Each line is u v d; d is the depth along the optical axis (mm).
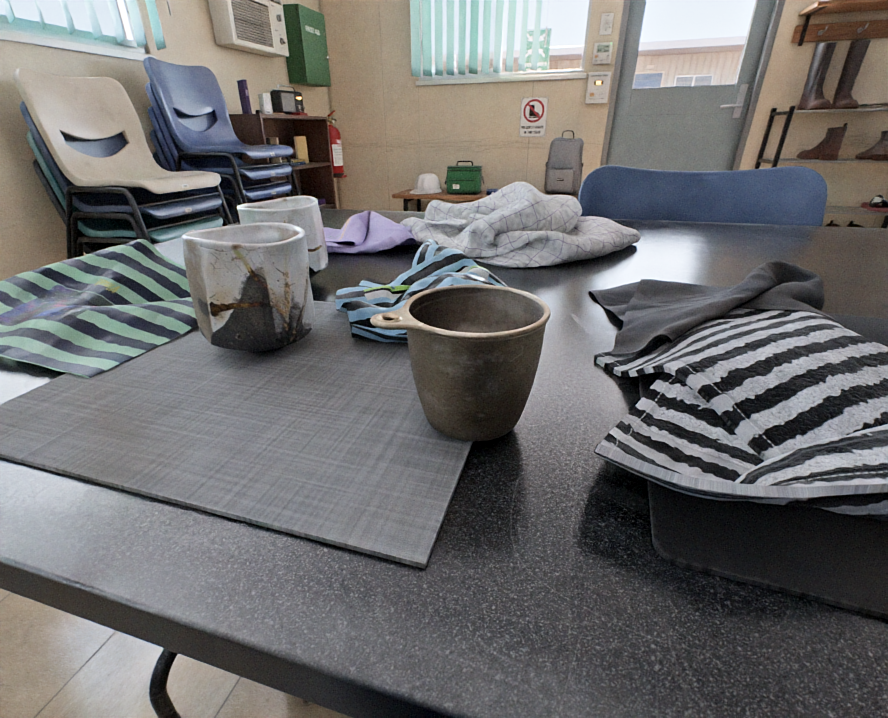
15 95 1748
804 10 2709
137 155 2036
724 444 230
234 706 793
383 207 4109
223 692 813
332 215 950
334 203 3554
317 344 364
